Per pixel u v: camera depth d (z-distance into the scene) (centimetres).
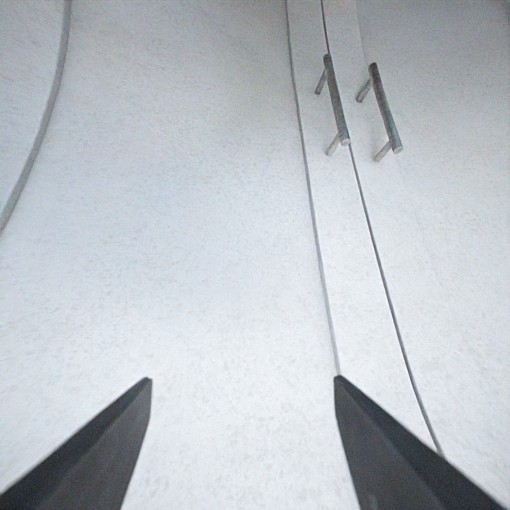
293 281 28.8
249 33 47.5
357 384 24.8
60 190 27.5
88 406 20.7
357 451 6.8
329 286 28.6
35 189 27.0
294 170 36.1
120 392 21.3
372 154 39.9
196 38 43.5
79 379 21.2
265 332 25.8
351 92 45.6
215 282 26.8
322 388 24.8
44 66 32.6
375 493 6.2
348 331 26.9
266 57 45.9
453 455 24.4
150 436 20.7
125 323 23.5
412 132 45.8
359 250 31.6
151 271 25.9
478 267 35.5
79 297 23.6
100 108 33.1
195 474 20.4
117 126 32.6
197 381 22.8
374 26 57.5
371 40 55.4
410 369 26.8
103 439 5.7
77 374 21.3
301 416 23.4
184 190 30.8
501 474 24.9
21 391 20.6
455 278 34.0
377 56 53.7
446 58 57.1
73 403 20.6
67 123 31.1
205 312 25.3
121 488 6.7
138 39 39.9
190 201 30.3
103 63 36.3
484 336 31.1
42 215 26.0
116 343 22.7
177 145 33.4
